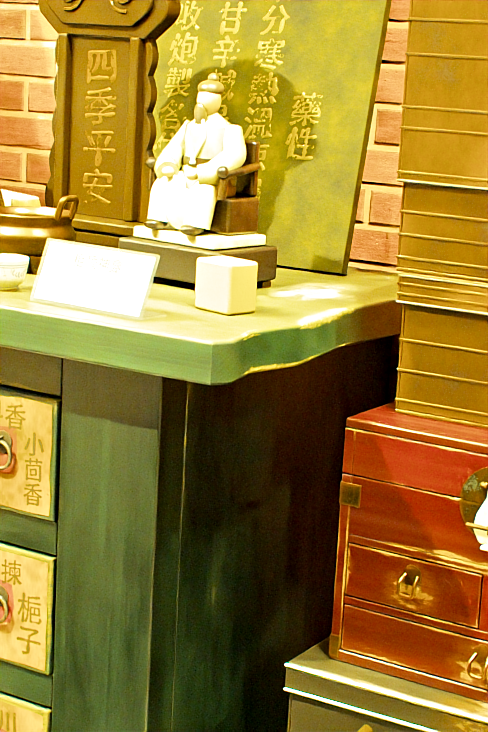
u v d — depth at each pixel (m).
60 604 1.555
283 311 1.540
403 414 1.529
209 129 1.640
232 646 1.642
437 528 1.468
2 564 1.582
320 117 1.814
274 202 1.837
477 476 1.437
